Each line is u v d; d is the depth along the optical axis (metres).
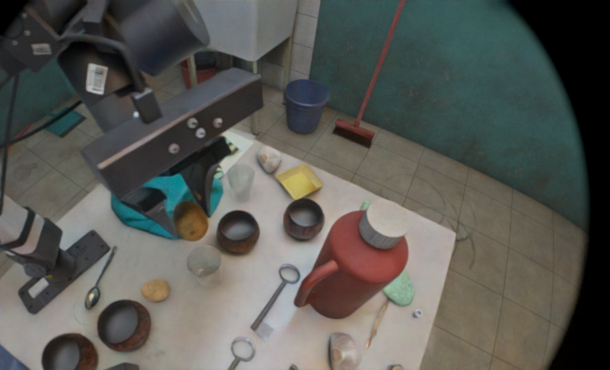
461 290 1.311
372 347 0.482
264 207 0.641
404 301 0.522
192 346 0.473
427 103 1.649
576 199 1.449
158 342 0.474
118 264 0.551
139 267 0.549
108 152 0.143
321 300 0.456
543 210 1.614
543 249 1.451
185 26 0.179
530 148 1.462
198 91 0.180
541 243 1.473
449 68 1.434
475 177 1.741
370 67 1.682
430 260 0.580
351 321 0.507
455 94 1.516
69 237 0.579
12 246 0.370
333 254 0.350
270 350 0.475
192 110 0.164
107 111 0.211
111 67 0.201
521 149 1.500
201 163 0.266
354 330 0.498
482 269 1.376
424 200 1.615
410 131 1.851
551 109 1.240
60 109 1.991
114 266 0.548
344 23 1.565
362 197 0.667
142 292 0.481
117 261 0.554
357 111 1.963
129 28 0.178
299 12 1.644
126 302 0.451
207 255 0.570
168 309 0.507
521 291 1.307
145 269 0.548
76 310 0.495
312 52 1.805
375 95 1.802
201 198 0.319
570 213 1.538
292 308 0.517
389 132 1.941
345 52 1.696
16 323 0.470
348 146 1.842
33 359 0.438
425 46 1.422
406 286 0.539
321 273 0.343
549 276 1.353
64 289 0.514
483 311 1.251
